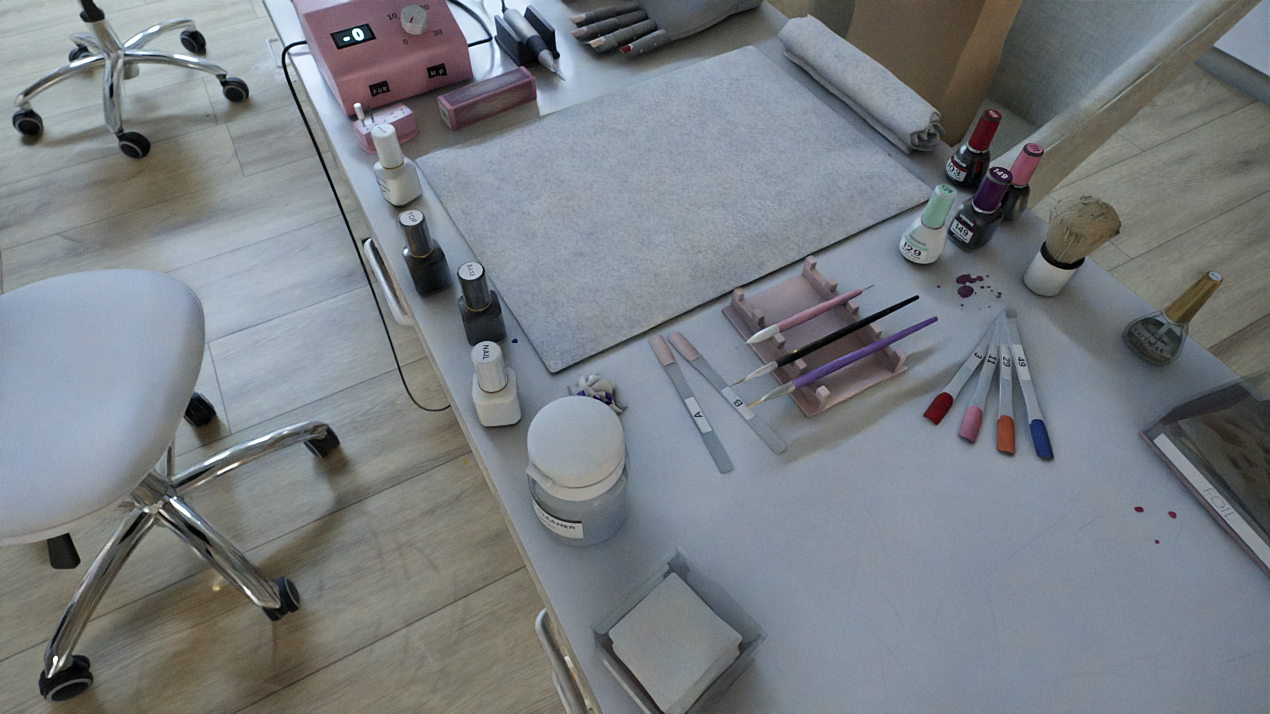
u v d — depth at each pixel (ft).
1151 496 1.563
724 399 1.707
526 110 2.371
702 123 2.307
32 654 3.730
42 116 6.407
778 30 2.663
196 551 3.613
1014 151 2.971
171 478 3.817
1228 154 6.149
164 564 4.012
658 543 1.497
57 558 3.087
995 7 2.977
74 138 6.226
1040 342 1.811
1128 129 6.348
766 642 1.381
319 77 2.477
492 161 2.191
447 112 2.252
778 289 1.895
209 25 7.303
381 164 2.005
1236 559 1.481
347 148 2.252
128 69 6.252
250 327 5.006
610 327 1.818
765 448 1.630
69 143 6.185
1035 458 1.617
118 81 5.990
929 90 3.345
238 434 4.503
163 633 3.794
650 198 2.098
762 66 2.506
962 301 1.890
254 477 4.329
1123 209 5.741
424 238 1.769
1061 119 2.939
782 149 2.230
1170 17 3.196
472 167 2.175
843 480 1.584
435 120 2.338
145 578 3.966
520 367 1.760
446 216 2.073
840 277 1.938
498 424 1.642
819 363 1.754
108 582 3.538
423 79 2.366
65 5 7.523
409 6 2.288
